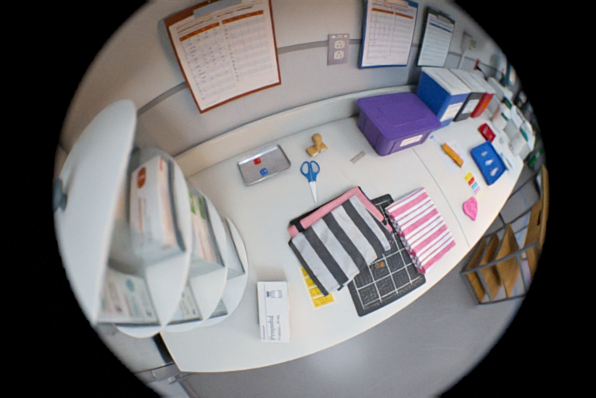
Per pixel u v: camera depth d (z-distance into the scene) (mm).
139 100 346
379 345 1070
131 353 218
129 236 210
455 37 449
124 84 275
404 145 629
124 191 230
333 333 431
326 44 451
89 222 99
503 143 706
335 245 510
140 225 206
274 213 581
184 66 335
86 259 84
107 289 119
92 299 68
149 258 216
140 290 186
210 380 913
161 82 348
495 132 741
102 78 204
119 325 153
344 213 544
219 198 607
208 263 319
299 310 465
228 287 465
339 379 955
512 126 675
